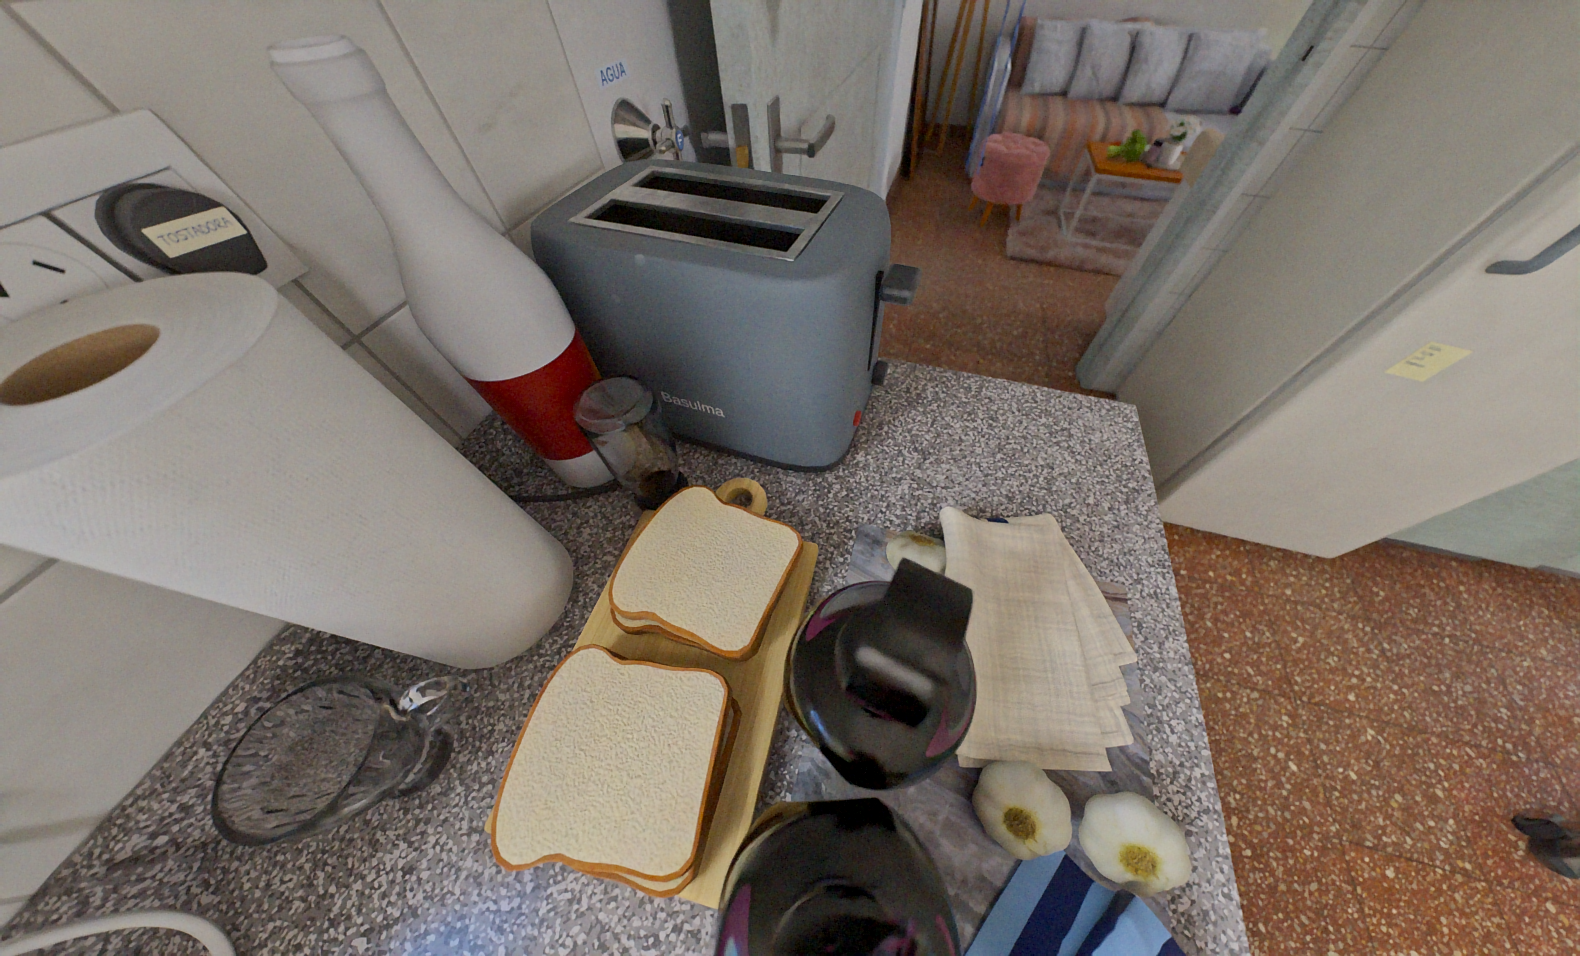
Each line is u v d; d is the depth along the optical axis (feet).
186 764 0.700
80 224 0.521
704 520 1.014
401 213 0.649
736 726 0.809
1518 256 2.006
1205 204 3.828
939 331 6.417
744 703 0.866
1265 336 3.286
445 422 1.081
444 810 0.798
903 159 9.733
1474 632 3.840
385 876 0.741
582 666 0.825
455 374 1.078
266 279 0.698
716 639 0.856
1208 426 3.701
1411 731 3.378
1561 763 3.236
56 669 0.590
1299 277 3.084
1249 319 3.486
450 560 0.706
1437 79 2.399
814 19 1.780
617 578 0.929
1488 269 2.069
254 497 0.462
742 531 0.997
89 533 0.393
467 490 0.738
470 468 0.783
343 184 0.781
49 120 0.497
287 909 0.713
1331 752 3.300
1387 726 3.401
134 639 0.656
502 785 0.712
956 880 0.742
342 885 0.733
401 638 0.735
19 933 0.577
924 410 1.413
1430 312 2.294
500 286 0.758
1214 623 3.902
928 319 6.591
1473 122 2.183
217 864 0.745
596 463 1.153
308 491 0.502
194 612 0.716
